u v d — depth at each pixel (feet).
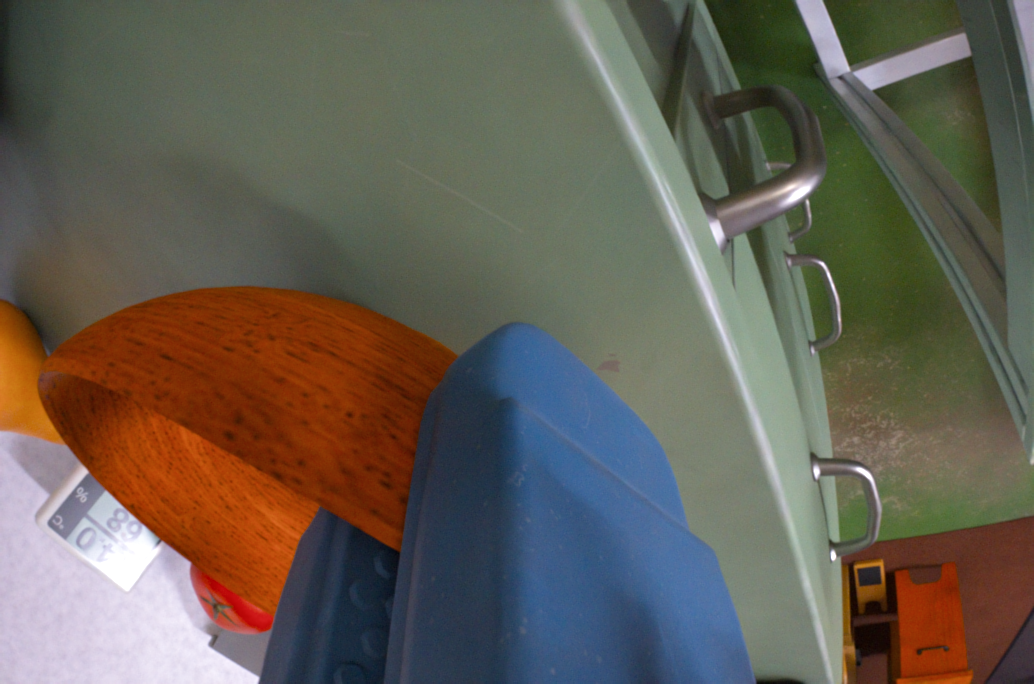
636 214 0.245
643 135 0.222
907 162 1.245
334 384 0.174
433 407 0.167
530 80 0.214
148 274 0.416
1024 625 5.388
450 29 0.207
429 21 0.206
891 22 2.027
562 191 0.248
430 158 0.257
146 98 0.276
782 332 0.957
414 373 0.204
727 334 0.281
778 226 1.751
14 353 0.562
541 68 0.209
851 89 1.863
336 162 0.274
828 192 2.796
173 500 0.376
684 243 0.249
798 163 0.464
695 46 0.955
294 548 0.445
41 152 0.347
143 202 0.349
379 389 0.183
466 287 0.311
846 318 3.324
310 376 0.171
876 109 1.569
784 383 0.815
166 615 1.076
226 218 0.332
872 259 2.968
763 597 0.478
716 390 0.306
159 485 0.363
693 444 0.346
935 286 2.908
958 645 4.091
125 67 0.262
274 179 0.295
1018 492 3.793
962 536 4.449
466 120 0.236
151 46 0.247
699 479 0.371
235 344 0.171
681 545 0.171
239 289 0.221
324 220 0.307
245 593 0.412
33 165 0.364
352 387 0.176
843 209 2.829
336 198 0.292
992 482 3.831
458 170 0.257
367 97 0.241
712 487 0.373
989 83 0.442
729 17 2.333
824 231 2.970
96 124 0.304
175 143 0.297
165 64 0.254
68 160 0.342
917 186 1.147
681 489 0.386
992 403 3.302
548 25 0.195
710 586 0.168
